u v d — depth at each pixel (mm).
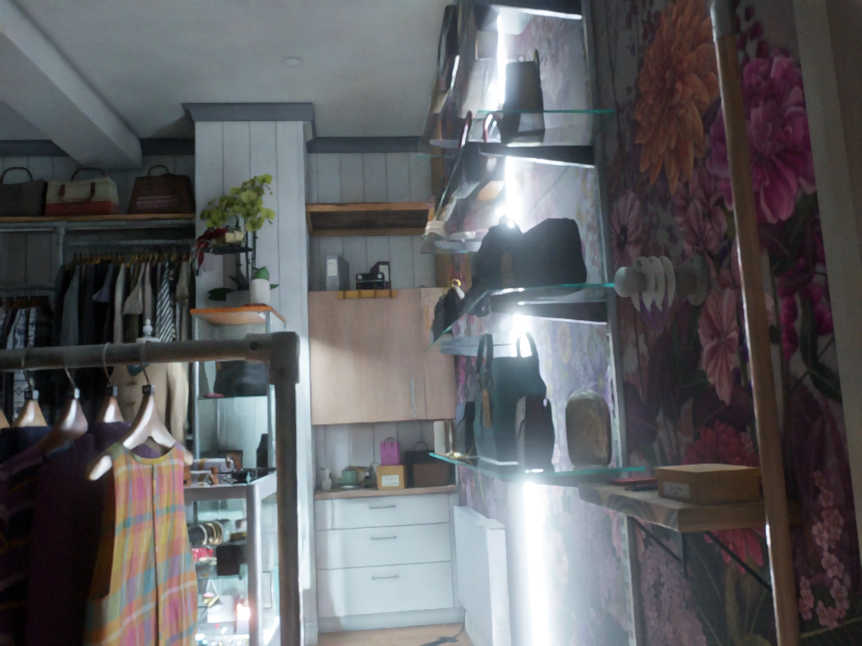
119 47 3322
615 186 1553
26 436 1095
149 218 4063
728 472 958
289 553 1087
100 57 3401
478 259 1978
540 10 1674
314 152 4511
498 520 2910
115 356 1126
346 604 3842
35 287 3920
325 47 3419
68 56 3376
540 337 2194
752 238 914
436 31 3327
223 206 3772
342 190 4505
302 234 3945
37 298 3934
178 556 1196
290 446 1110
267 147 3994
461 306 2121
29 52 3045
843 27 897
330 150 4521
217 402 3749
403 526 3927
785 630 855
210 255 3633
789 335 959
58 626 910
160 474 1147
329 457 4279
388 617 3912
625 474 1523
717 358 1149
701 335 1199
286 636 1071
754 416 1049
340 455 4287
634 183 1452
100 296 3685
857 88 888
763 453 886
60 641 911
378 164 4552
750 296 907
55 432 1065
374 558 3889
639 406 1465
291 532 1092
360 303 3937
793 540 964
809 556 930
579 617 1899
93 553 1026
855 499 835
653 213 1368
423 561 3913
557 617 2106
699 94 1177
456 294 2422
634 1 1419
